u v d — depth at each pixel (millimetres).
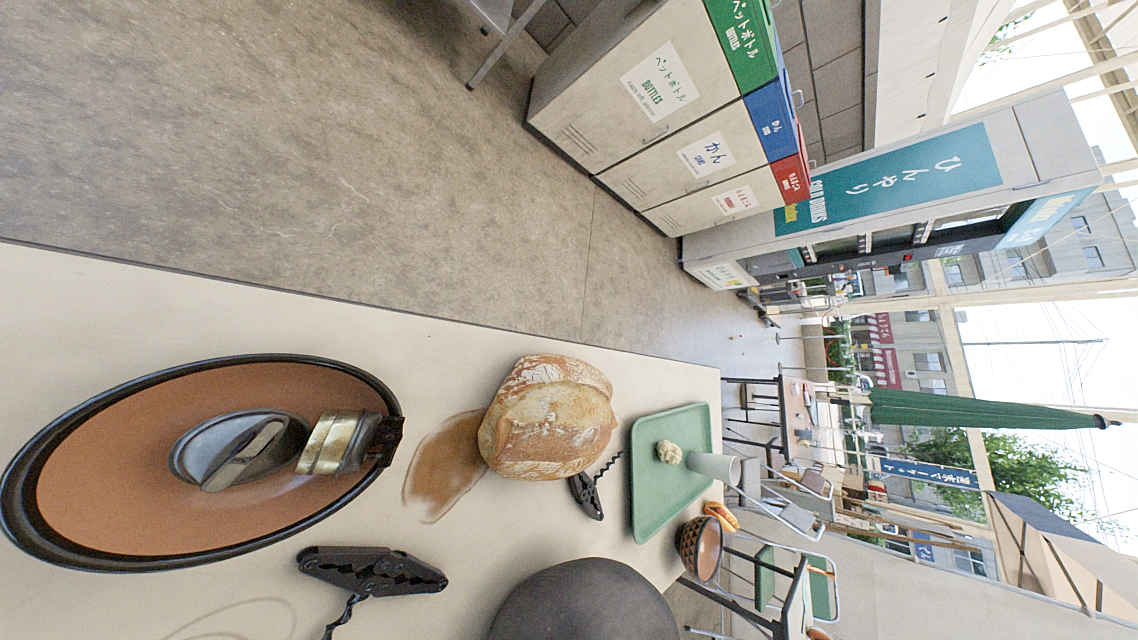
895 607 1951
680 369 725
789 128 1286
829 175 1887
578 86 1155
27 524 122
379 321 275
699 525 590
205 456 157
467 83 1172
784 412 1622
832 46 1462
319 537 230
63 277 166
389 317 281
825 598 1848
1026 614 1660
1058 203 1370
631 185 1722
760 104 1185
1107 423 2011
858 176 1783
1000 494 3423
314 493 198
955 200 1488
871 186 1729
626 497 515
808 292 6001
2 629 145
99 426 142
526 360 355
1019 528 3365
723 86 1123
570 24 1433
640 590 299
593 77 1117
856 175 1791
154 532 152
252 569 204
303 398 210
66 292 166
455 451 311
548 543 385
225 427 164
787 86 1204
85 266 171
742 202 1820
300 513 186
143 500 156
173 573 181
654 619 278
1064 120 1327
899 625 1927
